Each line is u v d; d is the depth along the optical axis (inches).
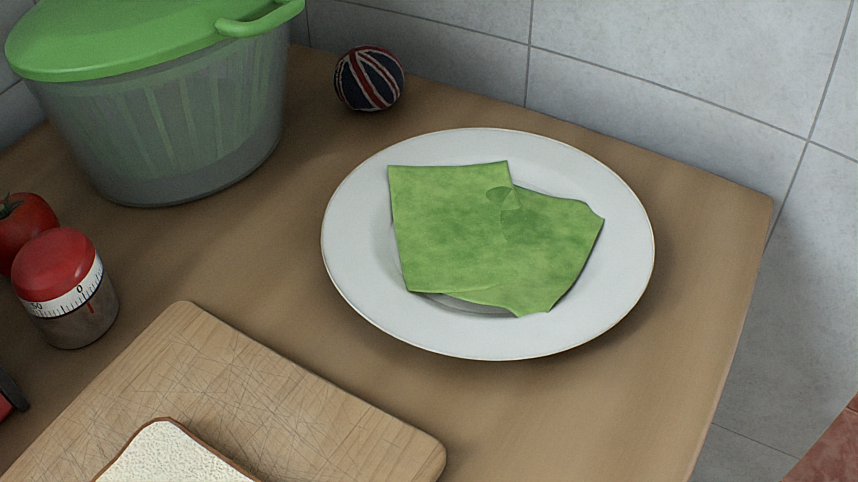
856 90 15.85
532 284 16.15
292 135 21.42
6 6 19.89
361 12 24.52
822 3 14.94
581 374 14.61
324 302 16.30
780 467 27.57
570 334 14.59
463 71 23.86
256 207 18.89
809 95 16.94
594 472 12.82
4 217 16.00
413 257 16.99
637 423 13.60
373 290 15.70
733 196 18.95
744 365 25.12
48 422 13.60
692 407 13.79
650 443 13.22
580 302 15.33
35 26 15.52
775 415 25.76
